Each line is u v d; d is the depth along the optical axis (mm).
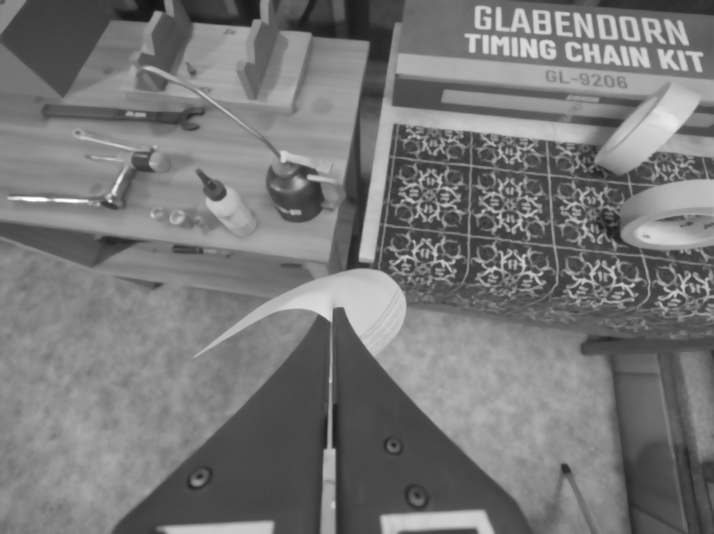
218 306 1220
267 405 73
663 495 871
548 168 467
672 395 887
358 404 75
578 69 458
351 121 558
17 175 533
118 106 581
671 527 841
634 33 482
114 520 991
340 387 81
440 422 1067
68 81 595
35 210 509
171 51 582
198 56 597
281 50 598
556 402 1081
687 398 843
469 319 1184
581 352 1135
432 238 429
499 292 441
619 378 1072
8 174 534
